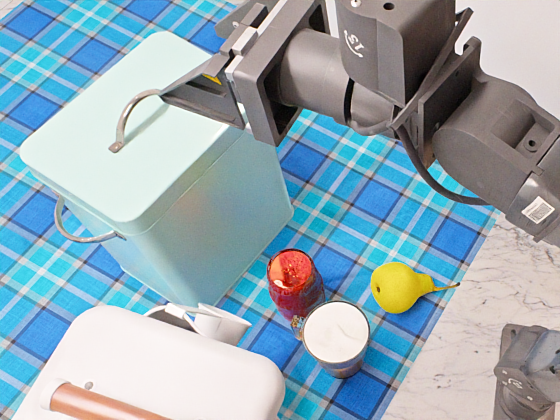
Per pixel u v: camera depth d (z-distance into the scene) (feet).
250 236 2.617
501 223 2.948
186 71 2.144
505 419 2.526
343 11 1.191
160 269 2.214
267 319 2.656
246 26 1.417
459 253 2.861
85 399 1.414
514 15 2.624
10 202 2.791
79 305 2.617
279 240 2.817
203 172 2.075
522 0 2.543
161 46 2.181
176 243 2.165
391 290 2.536
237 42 1.393
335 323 2.303
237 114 1.558
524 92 1.388
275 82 1.459
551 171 1.301
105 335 1.624
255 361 1.630
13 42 3.166
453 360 2.648
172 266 2.224
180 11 3.340
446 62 1.372
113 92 2.083
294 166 2.988
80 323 1.633
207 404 1.571
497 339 2.703
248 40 1.398
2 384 2.459
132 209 1.907
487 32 2.773
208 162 2.069
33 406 1.536
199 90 1.532
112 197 1.919
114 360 1.599
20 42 3.170
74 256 2.707
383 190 2.970
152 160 1.985
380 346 2.645
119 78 2.109
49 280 2.653
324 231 2.854
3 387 2.454
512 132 1.331
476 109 1.335
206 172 2.076
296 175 2.967
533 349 2.126
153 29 3.273
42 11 3.266
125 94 2.084
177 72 2.139
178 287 2.364
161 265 2.187
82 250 2.722
